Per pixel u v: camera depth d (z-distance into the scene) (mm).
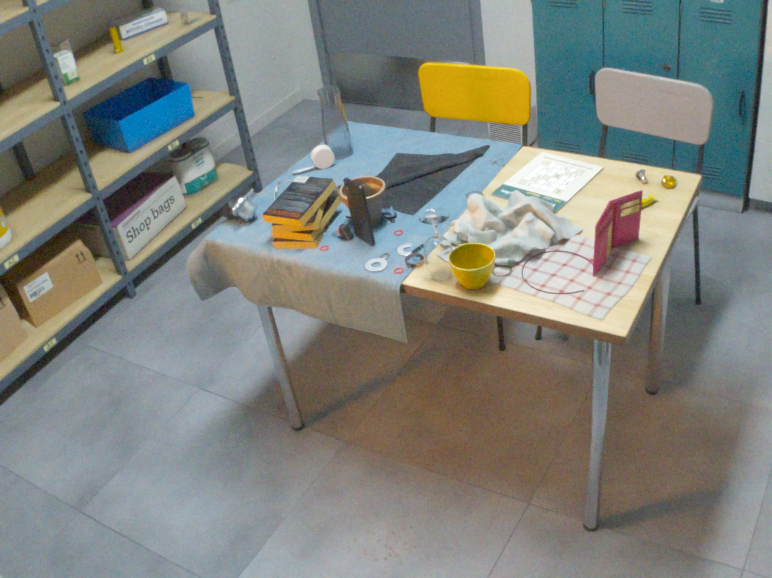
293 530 2222
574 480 2235
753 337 2591
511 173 2153
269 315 2258
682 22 2821
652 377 2411
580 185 2053
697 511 2086
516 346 2718
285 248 1992
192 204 3552
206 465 2459
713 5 2721
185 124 3324
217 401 2687
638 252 1800
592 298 1690
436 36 3972
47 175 3133
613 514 2123
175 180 3438
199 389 2747
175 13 3396
